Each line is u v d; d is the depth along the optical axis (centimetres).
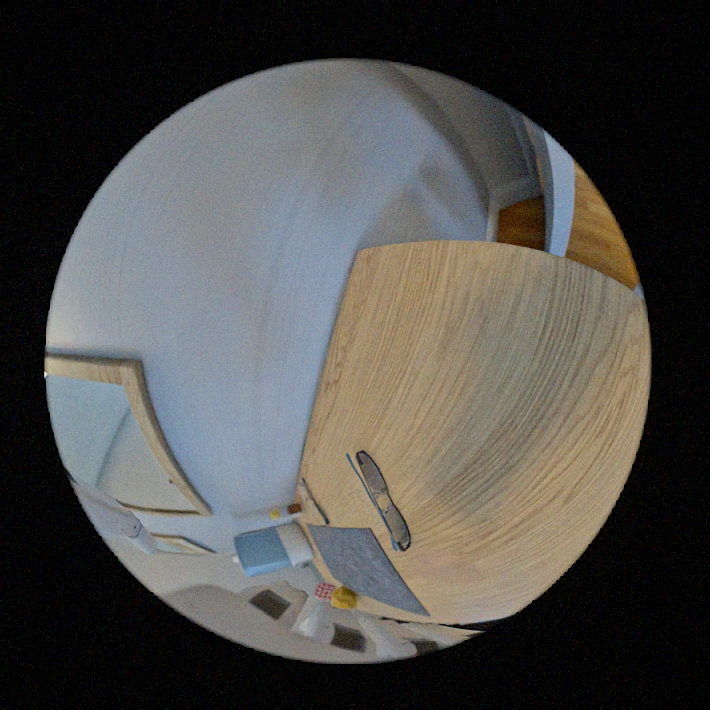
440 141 14.4
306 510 32.3
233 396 21.1
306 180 13.2
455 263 9.7
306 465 30.9
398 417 13.8
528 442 5.3
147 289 9.0
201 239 10.8
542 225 25.0
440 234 29.5
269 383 23.8
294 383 26.4
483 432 7.9
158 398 13.7
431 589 5.2
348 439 19.5
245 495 31.4
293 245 17.2
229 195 9.8
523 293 6.0
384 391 15.4
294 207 14.7
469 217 32.8
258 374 22.2
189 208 7.9
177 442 17.1
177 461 17.7
